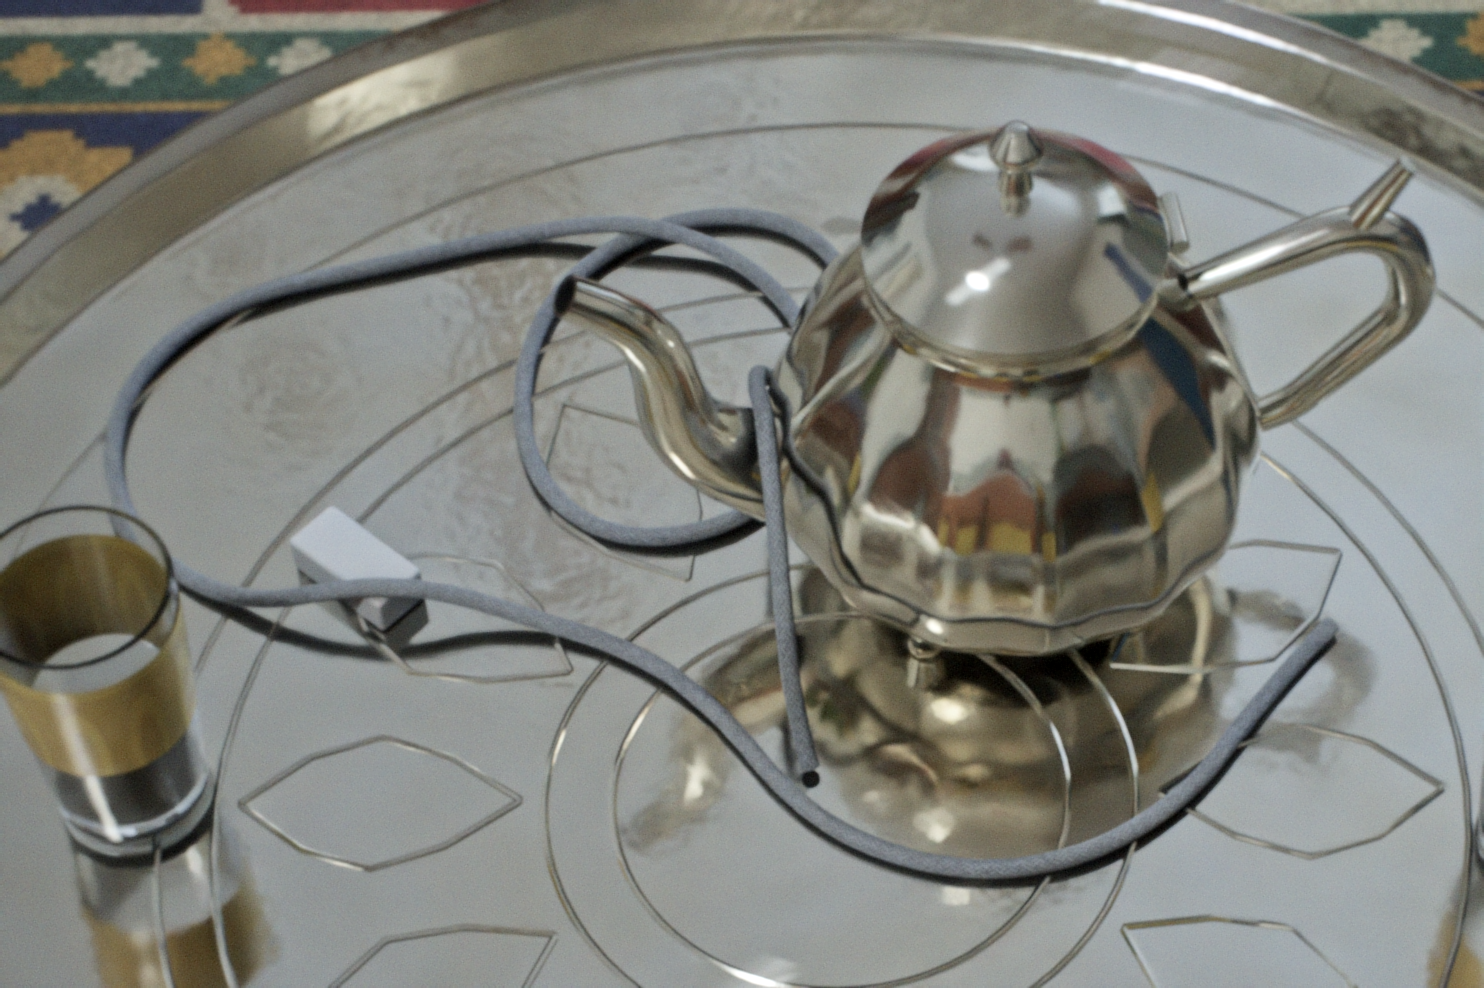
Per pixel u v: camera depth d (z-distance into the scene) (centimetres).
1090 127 118.5
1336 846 102.5
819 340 100.8
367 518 110.0
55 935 101.8
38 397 112.9
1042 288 95.7
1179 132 118.3
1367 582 107.9
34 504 110.5
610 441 111.5
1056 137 98.6
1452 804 103.3
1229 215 116.2
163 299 115.1
